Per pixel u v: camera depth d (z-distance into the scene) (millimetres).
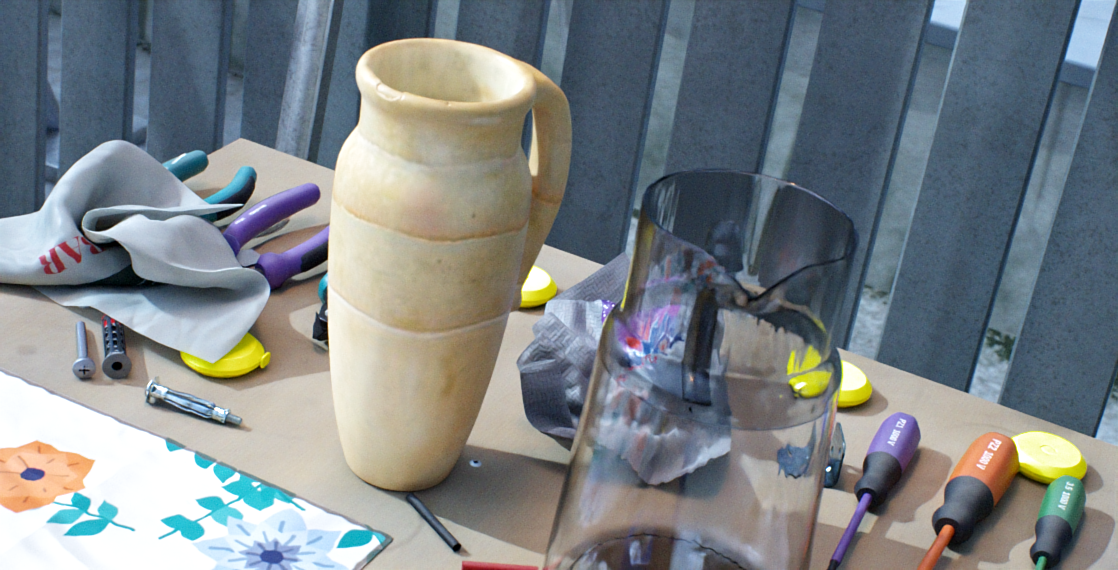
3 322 1119
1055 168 2948
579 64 1761
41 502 965
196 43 1955
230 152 1380
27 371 1075
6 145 2130
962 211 1644
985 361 2984
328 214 1312
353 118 1788
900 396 1198
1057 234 1612
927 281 1683
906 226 3097
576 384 1091
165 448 1023
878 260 3142
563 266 1293
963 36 1586
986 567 1039
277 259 1193
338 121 1797
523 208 950
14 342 1101
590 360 1117
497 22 1784
